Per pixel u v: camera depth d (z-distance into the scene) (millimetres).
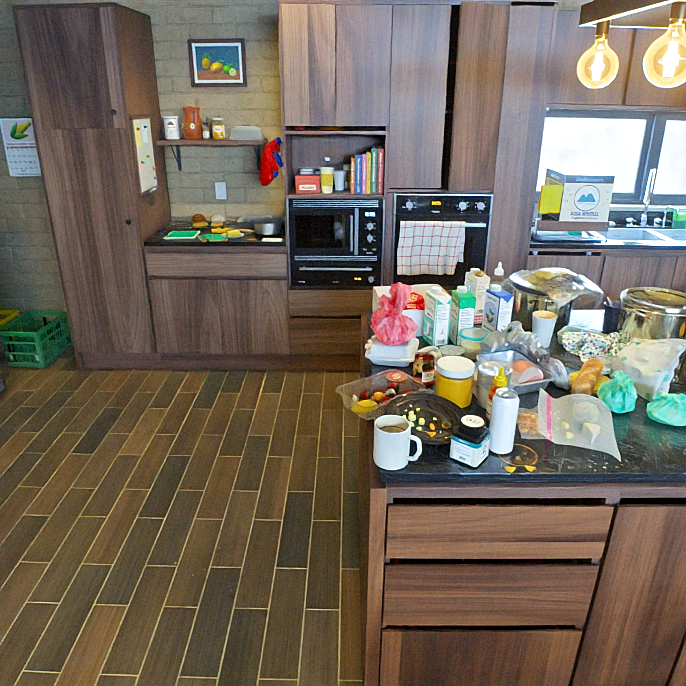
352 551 2423
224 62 3748
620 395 1639
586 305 3729
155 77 3772
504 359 1969
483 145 3305
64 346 4283
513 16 3079
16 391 3705
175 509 2662
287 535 2510
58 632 2035
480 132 3265
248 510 2660
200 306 3765
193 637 2027
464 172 3315
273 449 3119
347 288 3757
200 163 4019
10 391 3705
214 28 3679
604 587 1533
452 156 3242
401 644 1625
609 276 3650
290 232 3545
